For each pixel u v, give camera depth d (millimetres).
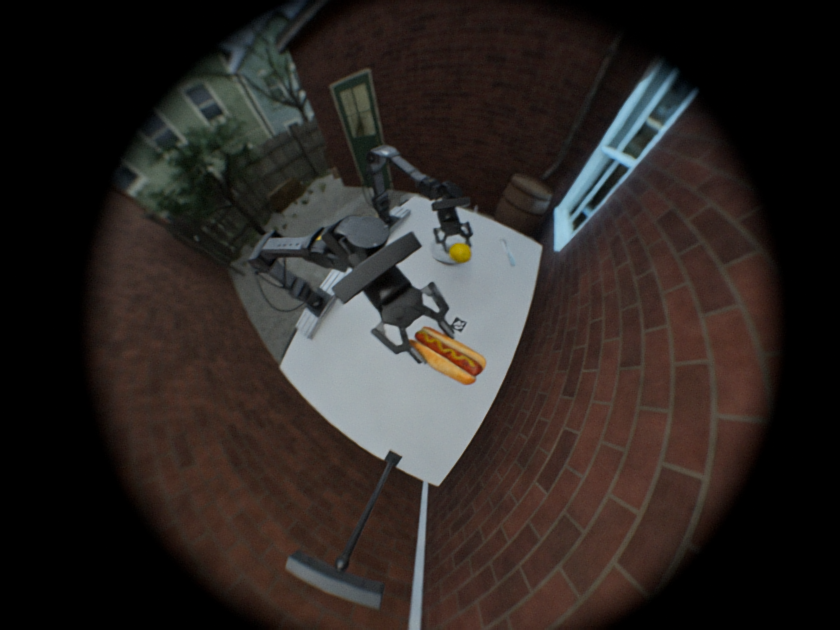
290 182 2165
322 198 2442
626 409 172
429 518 524
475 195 1820
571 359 470
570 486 180
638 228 226
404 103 777
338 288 152
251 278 1829
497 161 1195
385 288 212
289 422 809
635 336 218
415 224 797
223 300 1175
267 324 1539
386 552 279
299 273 1765
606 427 200
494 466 506
